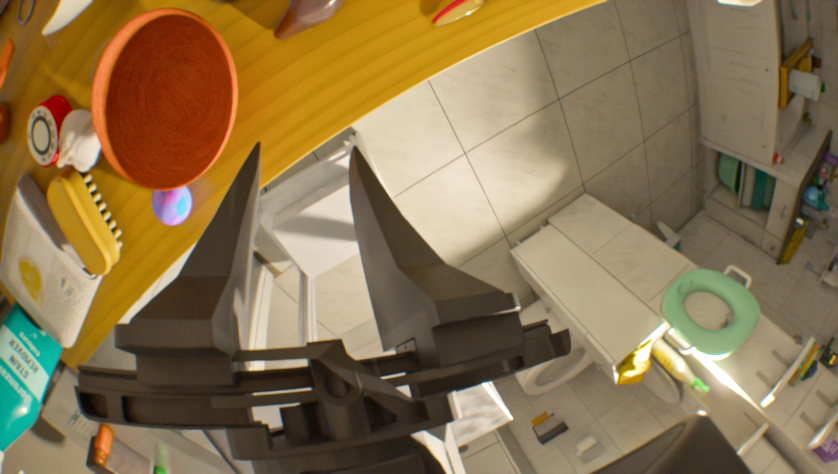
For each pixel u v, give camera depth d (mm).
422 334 89
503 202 1423
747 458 531
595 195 1632
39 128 92
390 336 115
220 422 61
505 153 1319
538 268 1372
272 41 192
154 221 201
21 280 97
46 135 99
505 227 1489
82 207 135
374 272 117
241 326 86
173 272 612
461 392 411
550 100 1288
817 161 1189
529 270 1385
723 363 743
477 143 1253
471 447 1317
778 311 1368
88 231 141
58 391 177
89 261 147
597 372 1715
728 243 1886
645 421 1369
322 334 1362
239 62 188
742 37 1110
